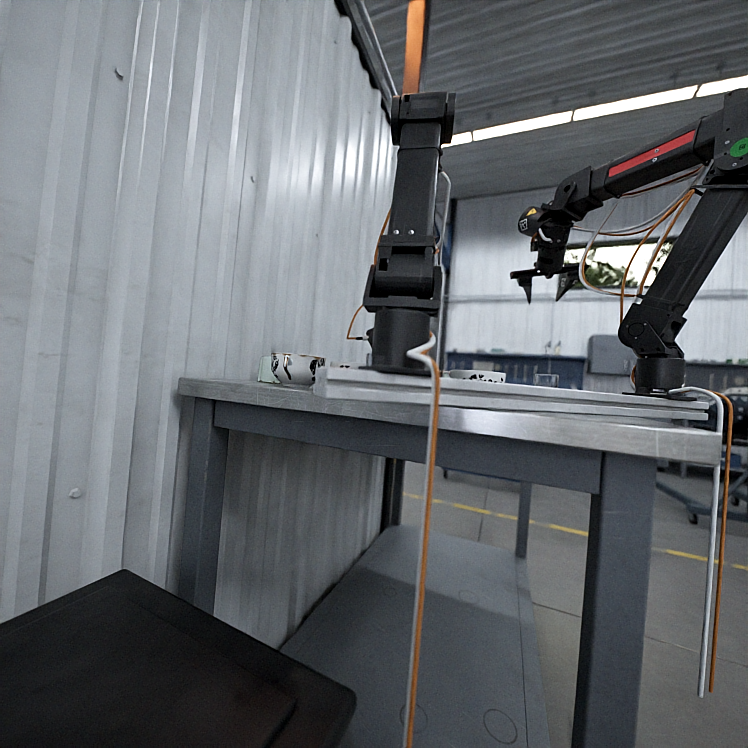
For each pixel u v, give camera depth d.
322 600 1.109
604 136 4.248
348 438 0.444
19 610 0.388
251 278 0.709
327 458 1.089
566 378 5.135
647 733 0.858
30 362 0.387
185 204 0.556
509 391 0.361
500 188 5.560
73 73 0.401
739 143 0.422
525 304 5.468
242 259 0.688
